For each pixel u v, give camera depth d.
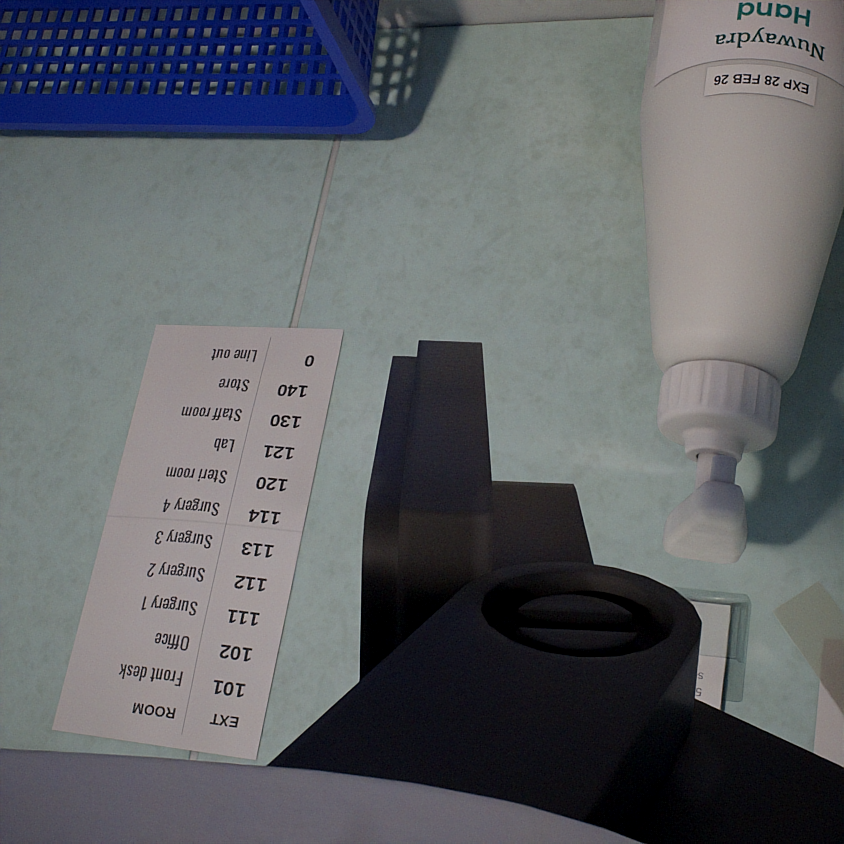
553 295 0.503
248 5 0.559
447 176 0.539
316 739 0.053
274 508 0.503
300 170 0.563
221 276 0.554
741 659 0.431
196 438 0.525
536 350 0.497
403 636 0.072
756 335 0.388
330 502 0.499
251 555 0.498
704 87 0.408
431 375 0.096
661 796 0.060
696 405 0.387
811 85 0.402
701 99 0.407
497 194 0.528
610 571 0.070
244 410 0.523
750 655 0.431
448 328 0.512
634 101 0.525
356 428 0.507
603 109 0.528
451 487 0.074
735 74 0.403
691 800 0.060
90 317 0.568
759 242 0.392
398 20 0.573
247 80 0.547
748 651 0.432
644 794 0.057
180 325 0.551
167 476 0.522
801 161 0.399
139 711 0.489
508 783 0.051
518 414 0.489
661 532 0.456
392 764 0.052
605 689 0.058
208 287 0.554
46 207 0.599
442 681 0.058
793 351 0.396
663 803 0.059
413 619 0.072
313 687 0.473
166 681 0.490
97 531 0.526
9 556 0.534
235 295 0.549
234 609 0.492
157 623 0.499
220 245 0.561
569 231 0.512
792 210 0.396
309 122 0.531
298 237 0.550
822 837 0.057
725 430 0.390
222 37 0.606
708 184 0.400
